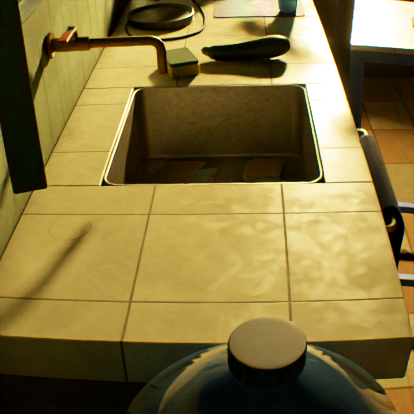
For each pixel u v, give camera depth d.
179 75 1.502
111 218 1.044
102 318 0.846
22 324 0.847
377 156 1.305
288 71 1.485
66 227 1.033
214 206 1.047
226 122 1.484
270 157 1.500
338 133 1.215
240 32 1.736
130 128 1.399
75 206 1.082
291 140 1.482
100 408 0.869
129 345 0.805
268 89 1.435
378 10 1.811
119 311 0.856
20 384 0.868
